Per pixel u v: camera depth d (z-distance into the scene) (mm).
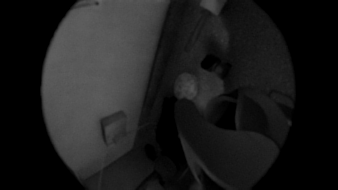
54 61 170
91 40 203
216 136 80
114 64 276
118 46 255
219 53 288
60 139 270
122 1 198
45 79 171
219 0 215
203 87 347
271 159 55
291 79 197
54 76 184
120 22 223
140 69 356
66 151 311
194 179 506
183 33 338
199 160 71
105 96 316
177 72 395
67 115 253
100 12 183
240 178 54
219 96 181
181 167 545
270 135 68
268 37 208
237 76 276
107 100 331
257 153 62
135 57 313
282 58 200
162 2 262
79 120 292
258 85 249
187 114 110
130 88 376
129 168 653
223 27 263
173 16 294
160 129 492
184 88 310
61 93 214
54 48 158
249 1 206
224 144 74
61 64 184
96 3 163
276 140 63
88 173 509
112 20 209
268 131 71
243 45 247
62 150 295
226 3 240
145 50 324
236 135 76
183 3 288
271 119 77
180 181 593
